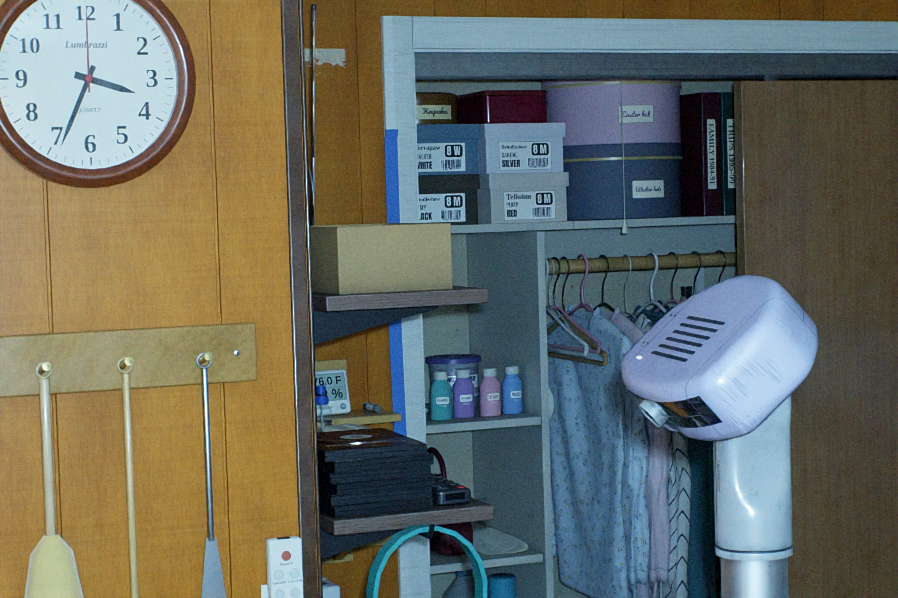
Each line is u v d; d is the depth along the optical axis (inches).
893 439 145.12
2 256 81.73
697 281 177.42
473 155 155.34
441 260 91.73
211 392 85.62
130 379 83.51
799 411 141.70
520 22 130.20
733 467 55.11
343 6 125.65
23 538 82.60
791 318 52.33
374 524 89.99
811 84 140.87
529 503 158.59
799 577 142.33
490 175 155.69
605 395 155.34
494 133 155.77
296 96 86.33
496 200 156.20
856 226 142.96
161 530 84.99
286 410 87.04
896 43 142.48
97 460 83.72
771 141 139.73
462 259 168.94
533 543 158.22
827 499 143.01
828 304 142.29
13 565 82.49
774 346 51.41
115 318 83.76
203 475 85.64
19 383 81.62
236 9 85.30
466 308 169.30
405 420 128.04
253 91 85.78
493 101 156.82
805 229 141.21
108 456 83.91
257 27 85.72
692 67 136.51
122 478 84.20
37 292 82.38
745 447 55.09
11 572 82.46
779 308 52.19
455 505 92.62
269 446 86.80
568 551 164.13
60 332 82.84
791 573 142.04
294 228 86.57
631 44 133.78
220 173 85.34
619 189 160.80
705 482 156.75
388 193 126.85
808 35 139.33
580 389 161.32
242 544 86.50
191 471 85.42
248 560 86.64
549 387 165.48
